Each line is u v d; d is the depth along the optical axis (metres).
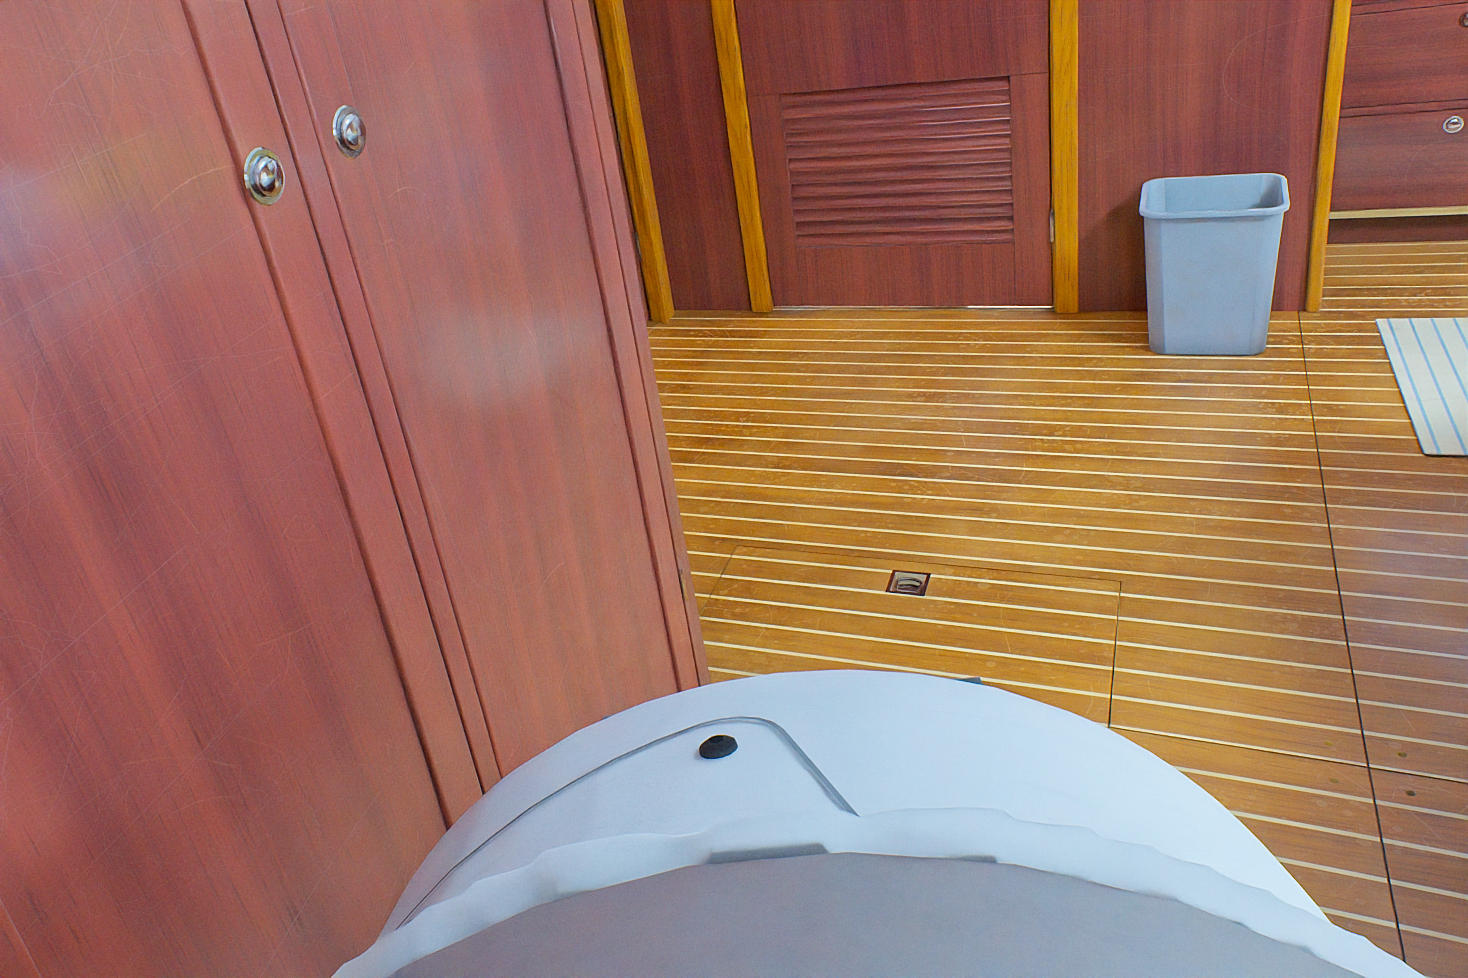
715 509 2.161
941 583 1.867
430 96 0.873
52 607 0.593
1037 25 2.390
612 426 1.167
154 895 0.658
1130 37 2.341
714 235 2.872
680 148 2.802
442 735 0.899
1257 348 2.321
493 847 0.087
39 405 0.583
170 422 0.657
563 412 1.073
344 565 0.796
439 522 0.888
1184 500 1.956
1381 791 1.412
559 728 1.082
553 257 1.049
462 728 0.925
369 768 0.827
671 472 1.293
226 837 0.705
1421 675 1.556
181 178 0.660
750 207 2.791
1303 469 1.980
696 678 1.377
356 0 0.794
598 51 2.665
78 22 0.599
